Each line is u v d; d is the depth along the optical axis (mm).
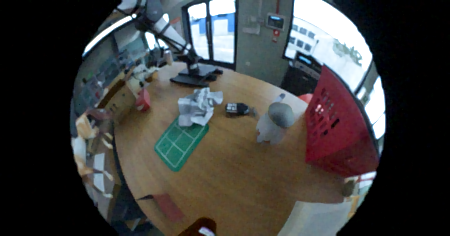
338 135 85
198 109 264
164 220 96
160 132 258
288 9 435
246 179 188
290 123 170
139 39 2250
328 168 137
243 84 401
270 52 1346
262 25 950
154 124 276
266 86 399
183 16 1230
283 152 222
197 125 272
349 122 56
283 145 234
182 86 404
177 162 205
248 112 289
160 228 70
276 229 88
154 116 298
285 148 228
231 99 341
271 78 1777
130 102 304
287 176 181
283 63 1359
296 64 990
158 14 73
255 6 673
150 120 287
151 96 379
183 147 230
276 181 177
